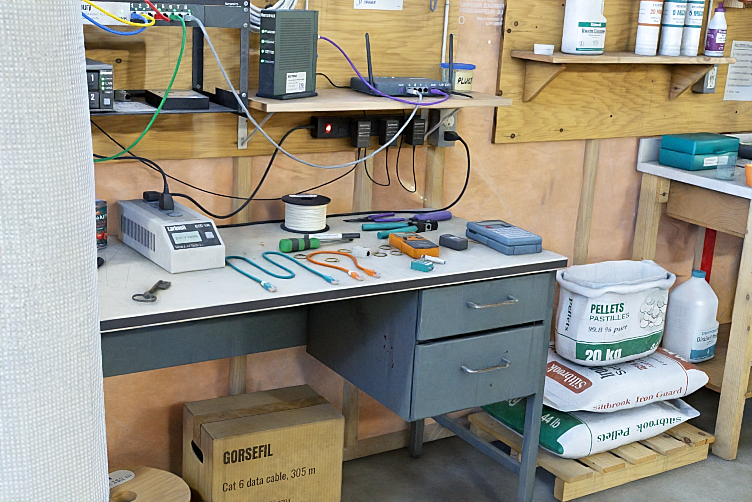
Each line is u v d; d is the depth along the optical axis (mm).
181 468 2716
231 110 2188
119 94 2238
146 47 2354
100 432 350
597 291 2882
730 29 3408
